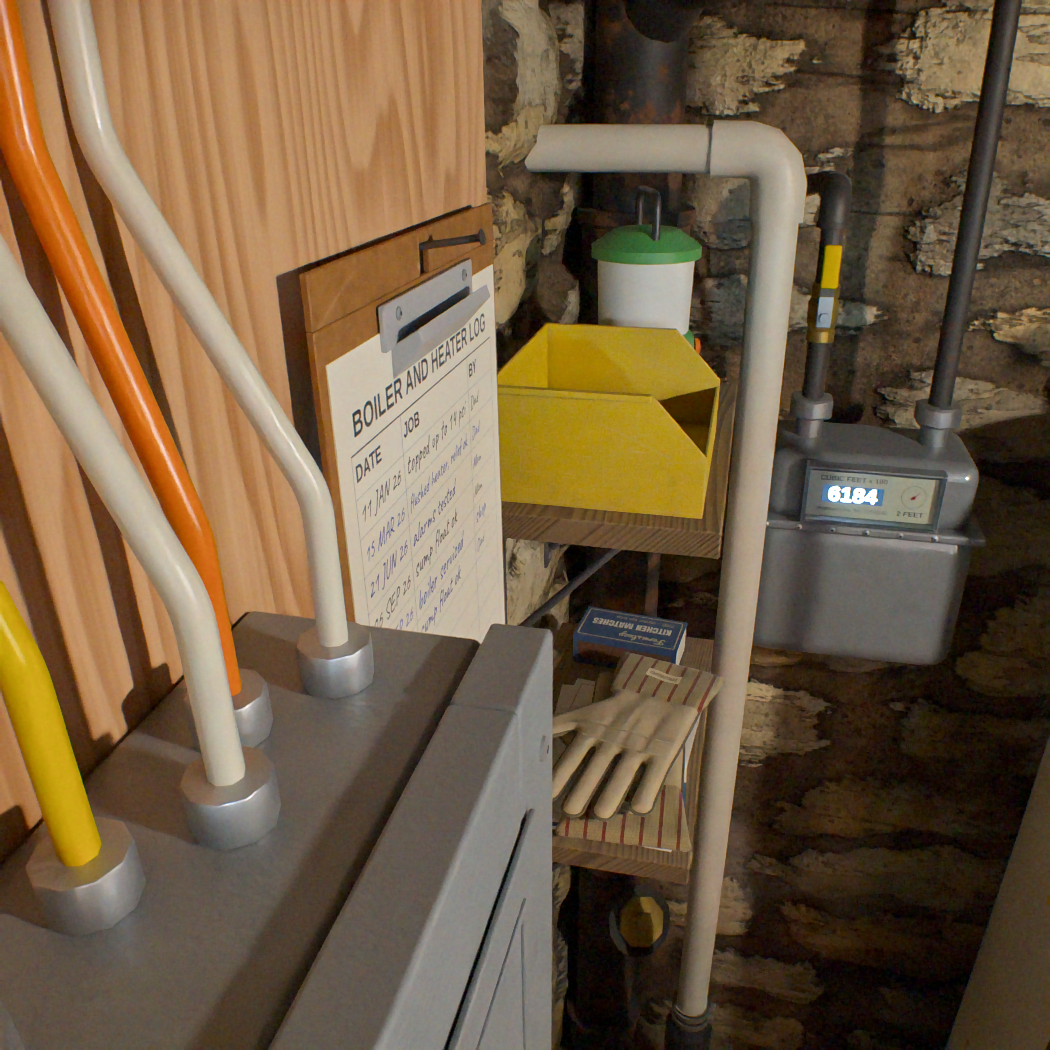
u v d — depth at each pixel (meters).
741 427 0.999
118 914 0.186
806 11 1.075
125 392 0.201
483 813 0.215
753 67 1.098
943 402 1.073
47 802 0.175
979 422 1.214
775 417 0.991
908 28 1.054
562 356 0.822
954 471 1.044
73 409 0.173
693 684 0.927
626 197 1.078
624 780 0.792
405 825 0.207
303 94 0.307
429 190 0.436
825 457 1.078
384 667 0.272
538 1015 0.330
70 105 0.199
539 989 0.326
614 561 1.294
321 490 0.238
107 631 0.235
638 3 0.973
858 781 1.519
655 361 0.803
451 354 0.447
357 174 0.356
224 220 0.269
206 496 0.275
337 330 0.322
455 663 0.274
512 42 0.821
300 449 0.234
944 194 1.104
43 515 0.208
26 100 0.179
